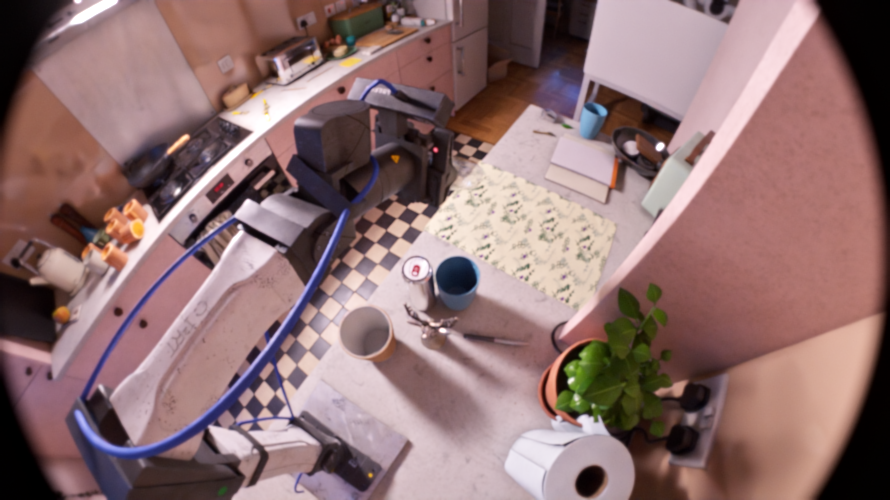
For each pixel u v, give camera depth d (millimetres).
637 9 1051
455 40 1913
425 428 509
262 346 1512
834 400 113
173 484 112
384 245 1820
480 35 2139
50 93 518
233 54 1197
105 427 106
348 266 1760
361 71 1410
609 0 1109
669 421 365
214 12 962
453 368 569
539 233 721
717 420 252
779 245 152
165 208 898
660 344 368
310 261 228
